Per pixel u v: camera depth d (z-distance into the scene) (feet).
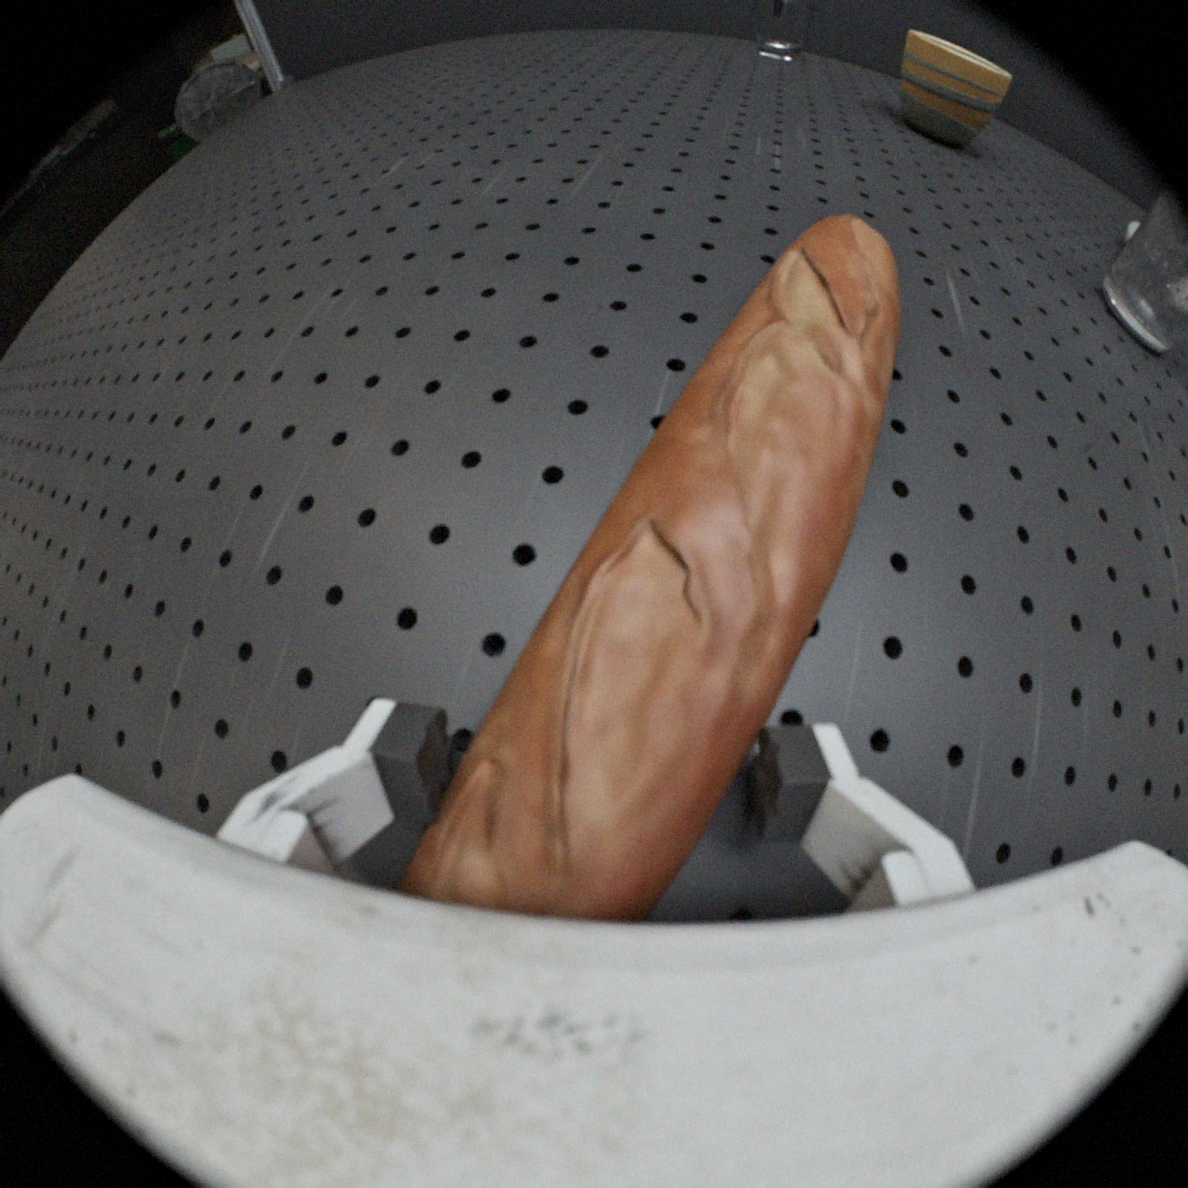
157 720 0.401
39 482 0.552
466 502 0.452
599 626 0.304
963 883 0.170
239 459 0.496
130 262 0.805
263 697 0.404
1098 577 0.387
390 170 0.720
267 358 0.550
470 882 0.261
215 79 2.221
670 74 0.867
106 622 0.443
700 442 0.333
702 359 0.491
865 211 0.598
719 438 0.328
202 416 0.530
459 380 0.501
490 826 0.268
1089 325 0.522
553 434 0.469
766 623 0.303
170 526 0.476
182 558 0.460
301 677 0.418
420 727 0.286
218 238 0.729
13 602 0.473
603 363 0.495
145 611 0.443
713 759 0.280
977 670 0.372
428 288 0.562
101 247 0.952
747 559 0.295
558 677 0.293
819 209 0.596
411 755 0.264
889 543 0.416
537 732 0.281
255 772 0.382
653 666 0.293
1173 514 0.403
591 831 0.258
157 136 3.328
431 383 0.508
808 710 0.376
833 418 0.338
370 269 0.592
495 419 0.480
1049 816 0.320
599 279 0.543
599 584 0.313
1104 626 0.370
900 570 0.423
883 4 0.728
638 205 0.601
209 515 0.474
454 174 0.680
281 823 0.203
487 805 0.280
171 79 5.565
